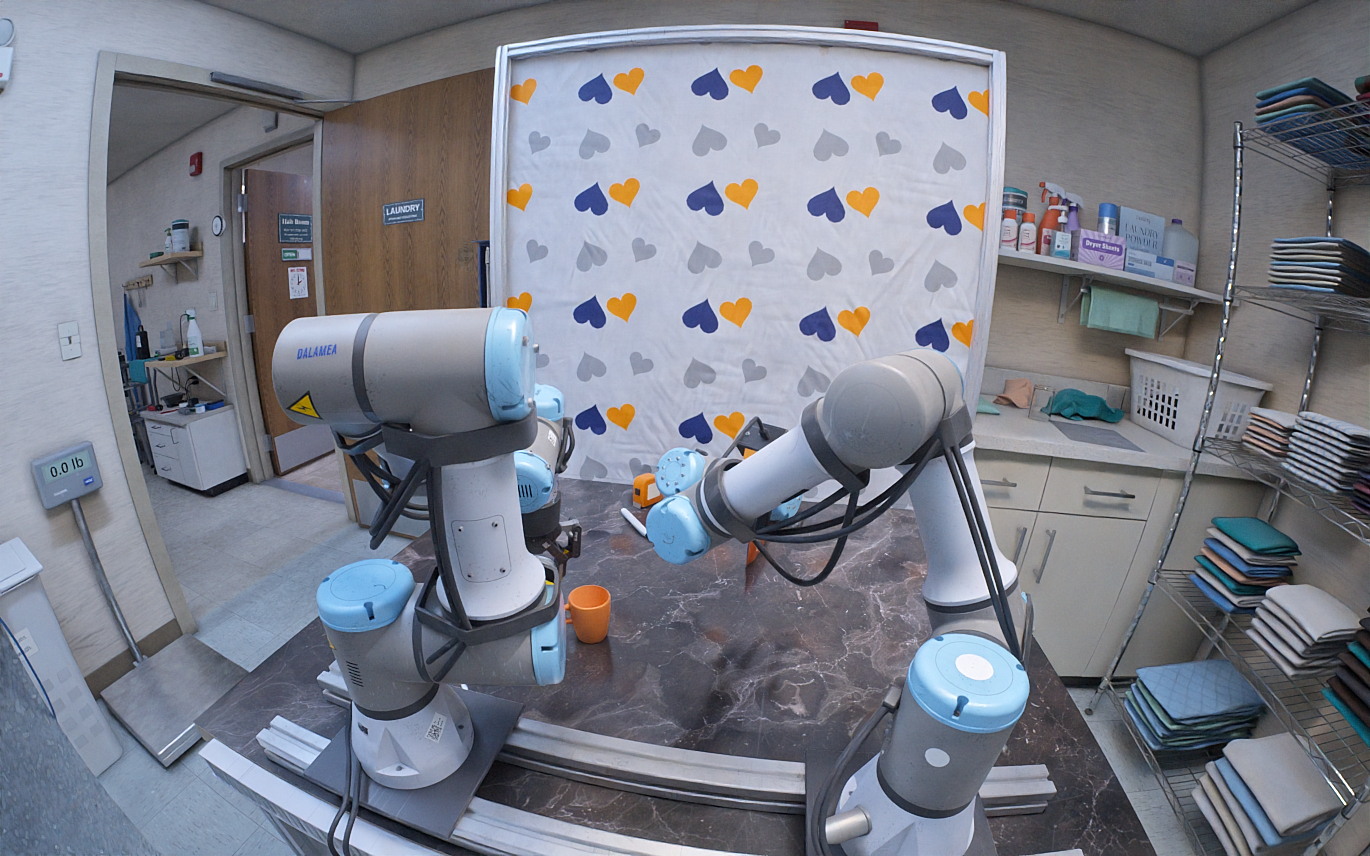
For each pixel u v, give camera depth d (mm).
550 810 436
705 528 446
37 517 817
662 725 560
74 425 945
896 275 1020
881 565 928
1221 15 815
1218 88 1057
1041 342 1625
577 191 1066
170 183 2228
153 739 863
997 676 306
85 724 724
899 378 313
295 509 2465
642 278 1107
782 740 541
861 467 358
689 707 590
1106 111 1304
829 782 331
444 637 370
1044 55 1298
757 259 1057
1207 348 1344
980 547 345
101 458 1050
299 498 2601
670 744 533
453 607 339
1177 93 1190
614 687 617
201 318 2464
